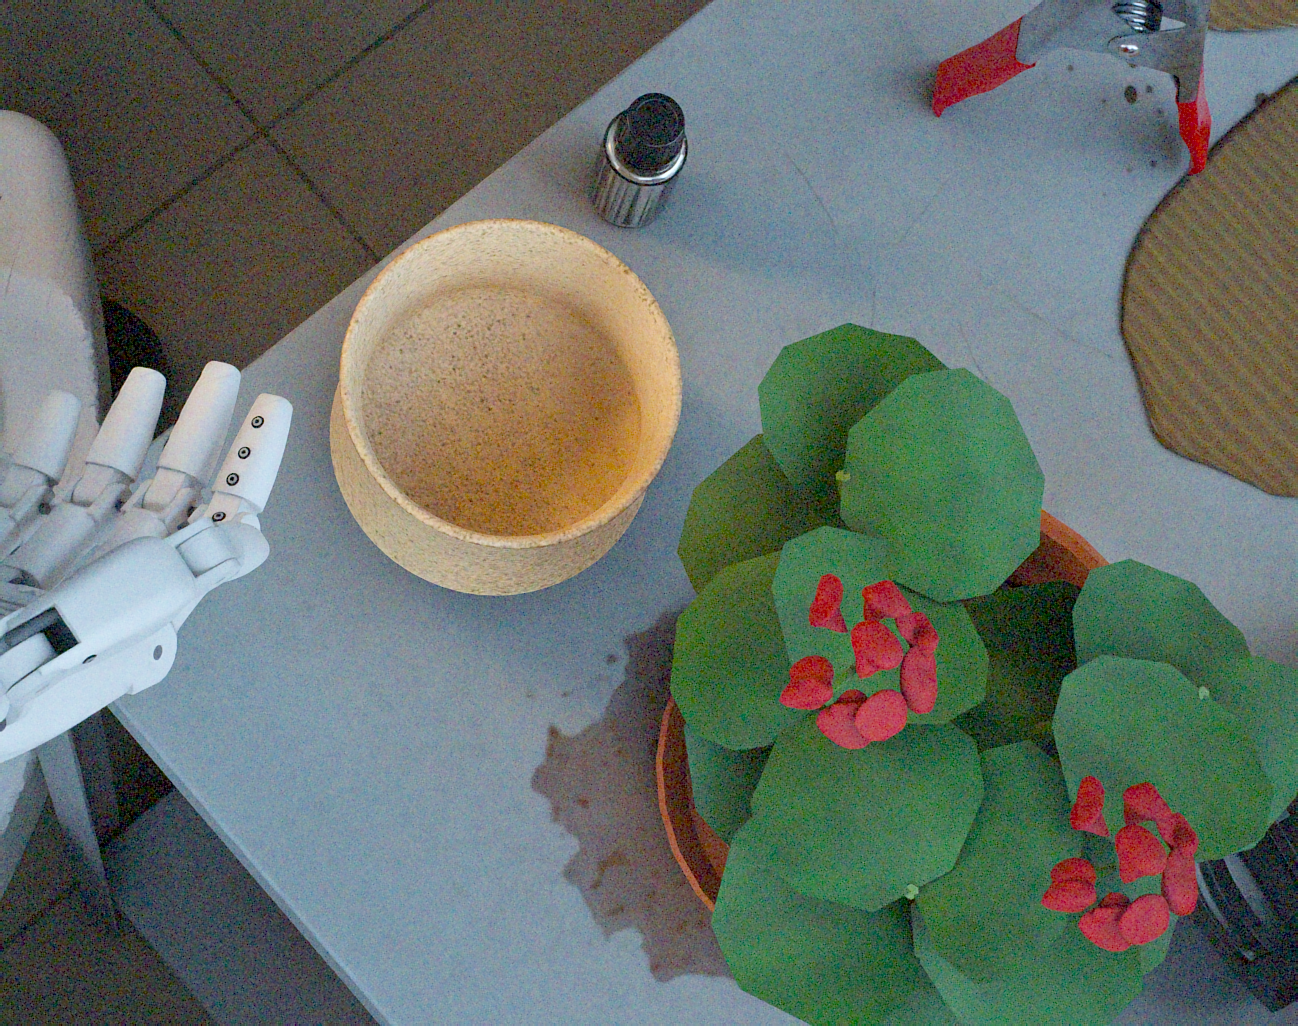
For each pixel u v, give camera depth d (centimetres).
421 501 96.3
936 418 80.0
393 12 195.3
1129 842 72.5
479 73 195.0
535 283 95.4
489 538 89.2
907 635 73.1
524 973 94.9
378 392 96.8
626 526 96.1
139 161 190.2
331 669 96.5
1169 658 82.2
